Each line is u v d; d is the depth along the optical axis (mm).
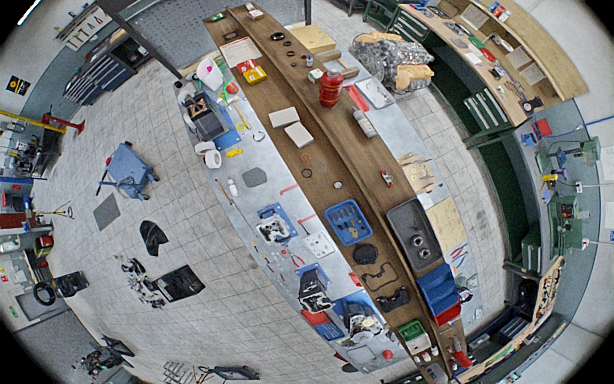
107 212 1960
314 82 642
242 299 1903
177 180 1997
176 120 2048
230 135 1104
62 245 1899
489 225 1954
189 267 1915
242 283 1919
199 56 1069
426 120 2044
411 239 615
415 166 980
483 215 1965
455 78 1909
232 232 1960
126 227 1954
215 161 1076
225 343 1839
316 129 644
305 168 635
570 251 789
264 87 656
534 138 1020
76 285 1582
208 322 1868
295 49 670
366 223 602
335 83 482
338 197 629
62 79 1138
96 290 1851
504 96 1149
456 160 2012
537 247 1208
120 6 268
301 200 1087
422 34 1405
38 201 1961
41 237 1506
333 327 1024
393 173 634
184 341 1823
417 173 978
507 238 1936
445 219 1071
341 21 2164
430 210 1075
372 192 630
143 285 1894
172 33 721
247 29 651
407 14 1286
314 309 757
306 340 1857
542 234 1117
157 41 713
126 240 1941
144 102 2076
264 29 682
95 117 2079
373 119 1118
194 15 666
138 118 2058
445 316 562
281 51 669
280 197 1088
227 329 1863
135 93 2092
